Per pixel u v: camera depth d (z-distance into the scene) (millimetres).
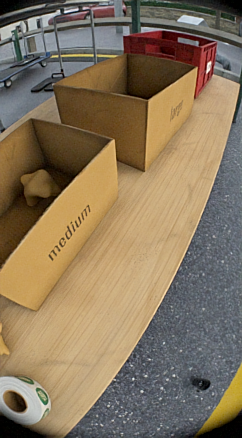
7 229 384
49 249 272
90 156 364
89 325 289
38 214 402
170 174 453
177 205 407
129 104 343
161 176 451
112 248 362
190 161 476
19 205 416
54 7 740
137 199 418
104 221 393
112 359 258
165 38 794
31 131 385
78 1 792
